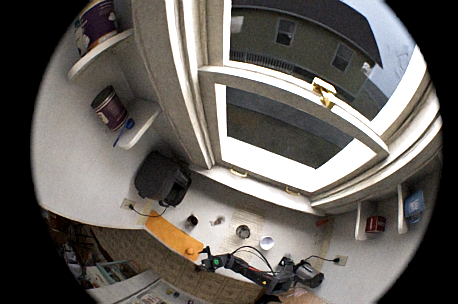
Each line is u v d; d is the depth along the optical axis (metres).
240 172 0.674
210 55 0.254
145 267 0.853
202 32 0.191
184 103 0.281
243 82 0.243
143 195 0.446
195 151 0.520
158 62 0.190
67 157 0.107
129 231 1.125
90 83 0.146
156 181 0.490
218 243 0.619
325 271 0.361
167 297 0.529
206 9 0.144
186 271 0.987
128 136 0.272
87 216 0.174
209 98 0.319
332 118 0.213
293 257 0.555
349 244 0.345
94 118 0.215
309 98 0.211
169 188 0.554
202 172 0.660
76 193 0.139
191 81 0.254
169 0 0.072
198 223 0.680
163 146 0.704
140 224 0.572
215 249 0.595
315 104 0.211
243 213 0.734
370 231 0.203
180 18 0.121
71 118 0.108
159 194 0.481
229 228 0.676
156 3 0.067
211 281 0.943
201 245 0.598
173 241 0.585
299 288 0.797
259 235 0.655
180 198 0.720
